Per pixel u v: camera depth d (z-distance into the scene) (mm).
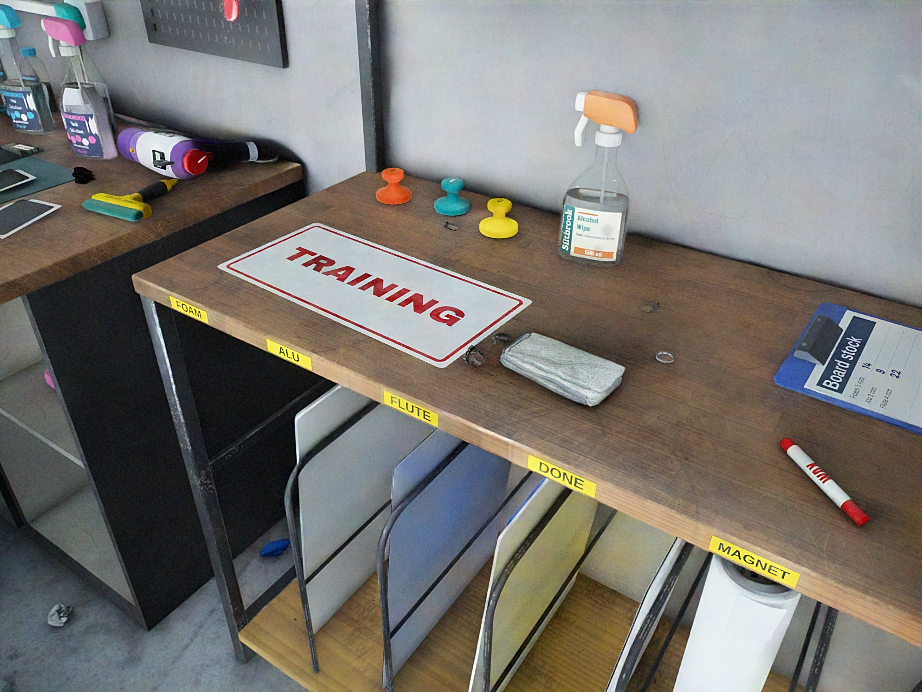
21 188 1409
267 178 1473
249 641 1464
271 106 1533
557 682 1394
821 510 672
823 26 913
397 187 1260
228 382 1564
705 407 798
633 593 1541
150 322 1082
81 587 1700
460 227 1184
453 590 1505
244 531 1770
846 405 798
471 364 863
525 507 961
